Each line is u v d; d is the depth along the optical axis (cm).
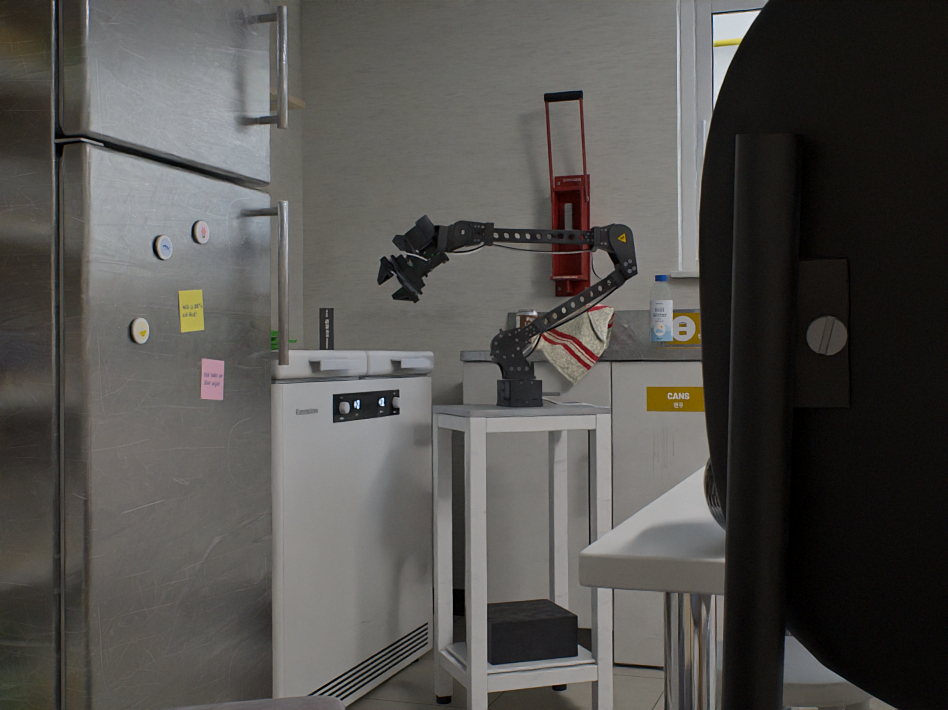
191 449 208.9
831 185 36.4
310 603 255.8
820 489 38.4
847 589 38.5
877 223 35.8
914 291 35.6
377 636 290.6
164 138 201.7
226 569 220.0
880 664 38.5
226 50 221.7
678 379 312.3
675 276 355.1
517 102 377.1
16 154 185.6
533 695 291.4
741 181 35.5
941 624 37.1
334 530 267.7
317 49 400.6
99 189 184.4
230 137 222.8
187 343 208.0
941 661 37.4
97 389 183.5
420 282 277.2
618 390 317.5
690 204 365.7
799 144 35.2
